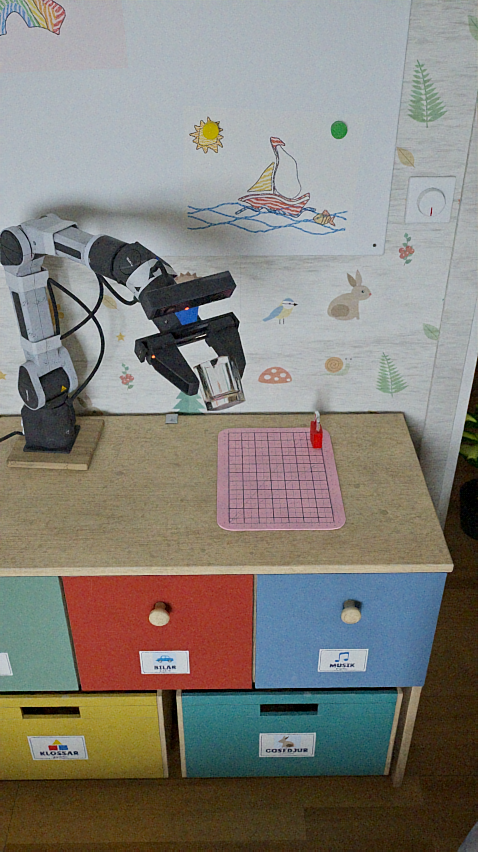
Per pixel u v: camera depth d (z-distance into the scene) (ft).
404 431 5.125
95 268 3.792
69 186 4.421
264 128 4.258
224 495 4.574
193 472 4.766
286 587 4.210
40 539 4.276
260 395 5.267
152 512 4.461
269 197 4.471
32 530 4.336
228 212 4.517
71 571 4.103
